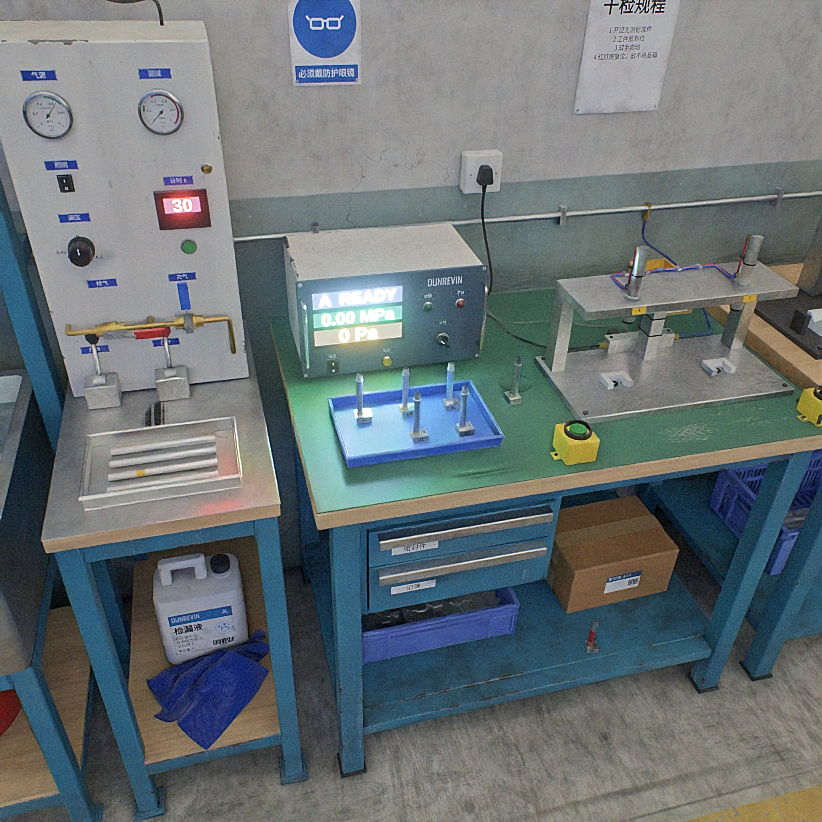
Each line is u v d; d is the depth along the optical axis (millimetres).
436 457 1411
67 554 1263
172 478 1318
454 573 1523
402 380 1618
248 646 1804
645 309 1471
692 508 2361
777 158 1953
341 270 1525
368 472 1371
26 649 1362
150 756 1635
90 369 1505
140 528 1252
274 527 1347
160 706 1730
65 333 1420
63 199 1317
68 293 1410
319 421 1491
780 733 1935
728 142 1890
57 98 1219
